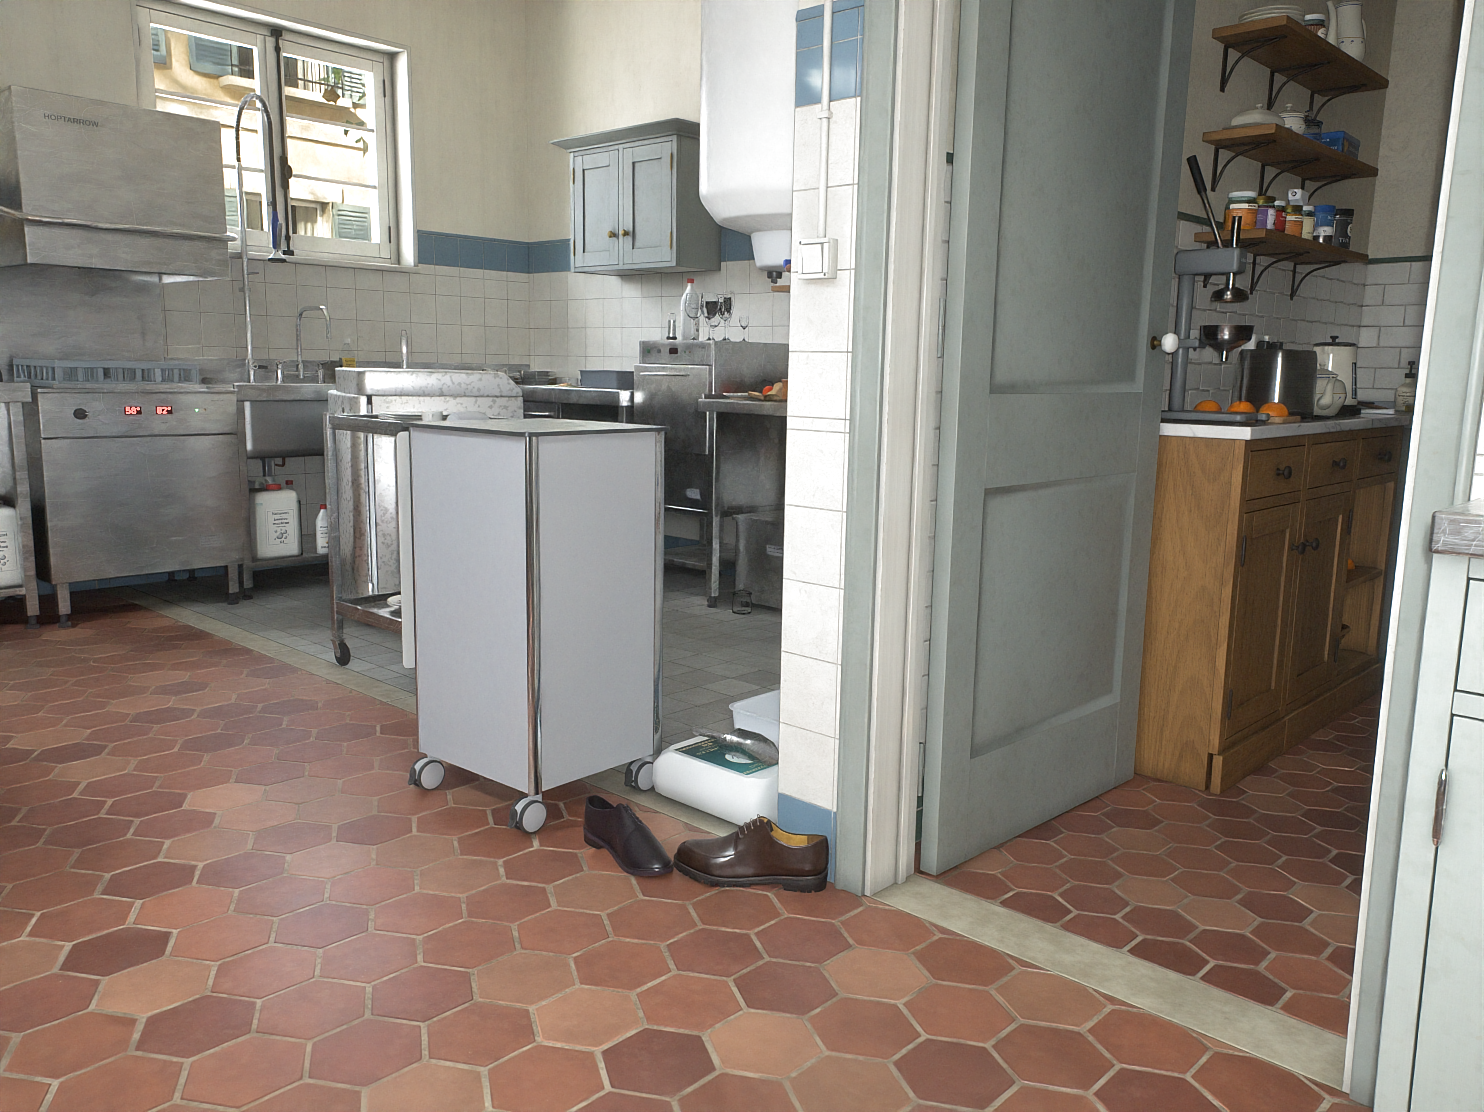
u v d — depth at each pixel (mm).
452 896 2236
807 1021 1837
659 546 2710
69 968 1963
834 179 2136
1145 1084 1697
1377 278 4284
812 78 2146
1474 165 1457
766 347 5055
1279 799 2839
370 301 5821
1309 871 2433
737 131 2429
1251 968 2036
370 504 4327
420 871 2341
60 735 3137
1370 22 3992
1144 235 2636
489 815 2636
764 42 2369
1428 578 1537
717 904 2221
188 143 4422
